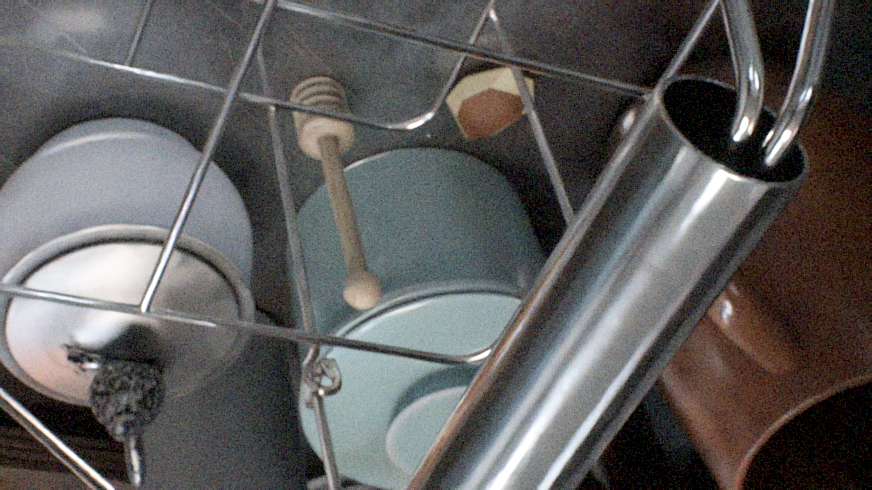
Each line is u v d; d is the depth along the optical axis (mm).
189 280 515
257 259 620
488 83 562
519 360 183
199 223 519
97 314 508
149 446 588
